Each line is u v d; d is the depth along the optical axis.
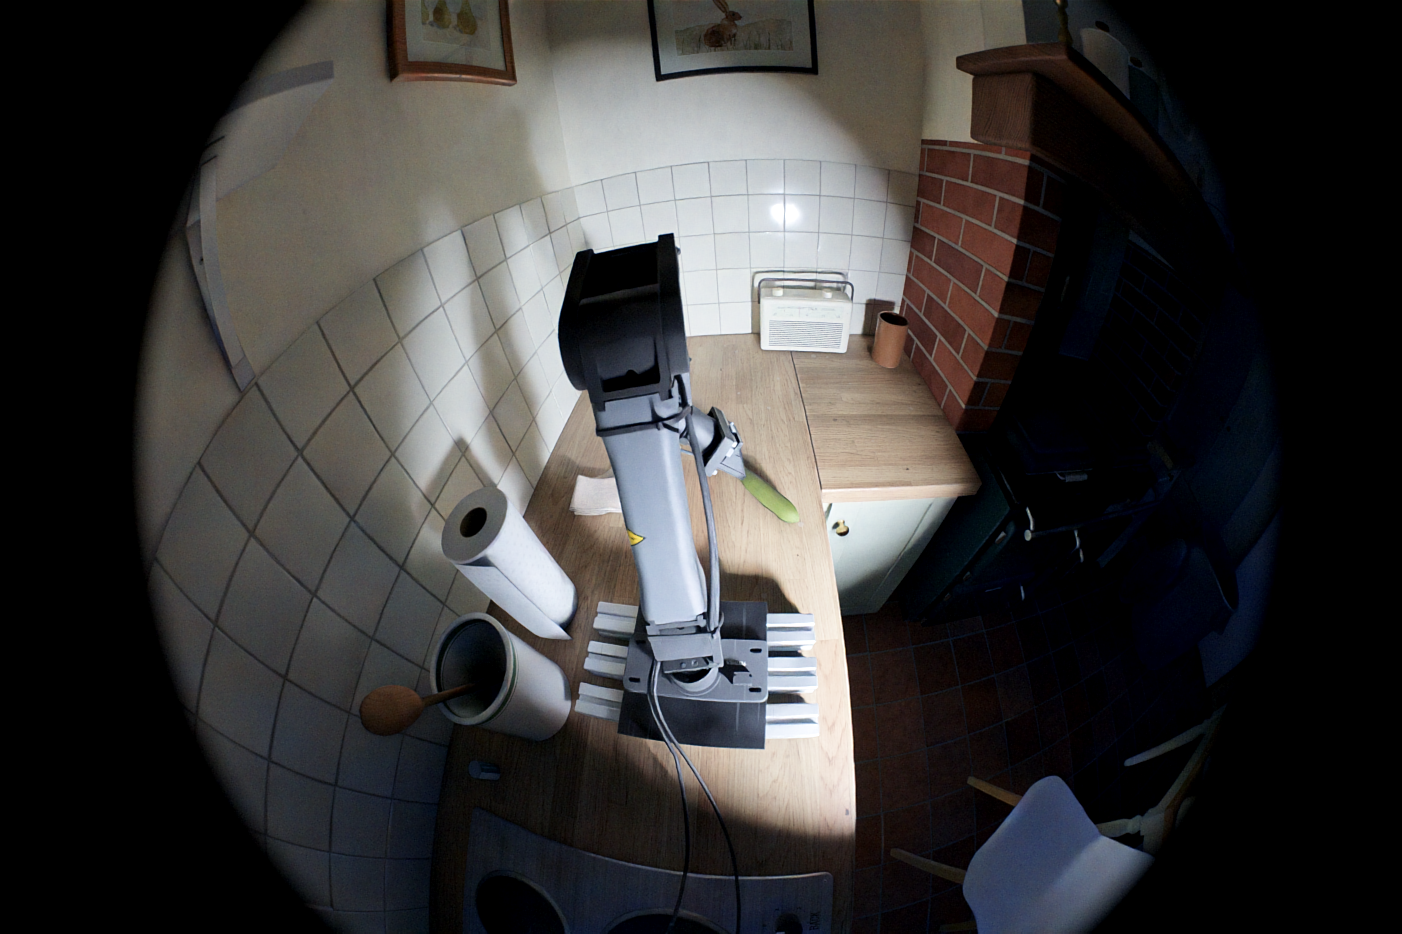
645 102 0.623
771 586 0.511
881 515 0.755
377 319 0.283
